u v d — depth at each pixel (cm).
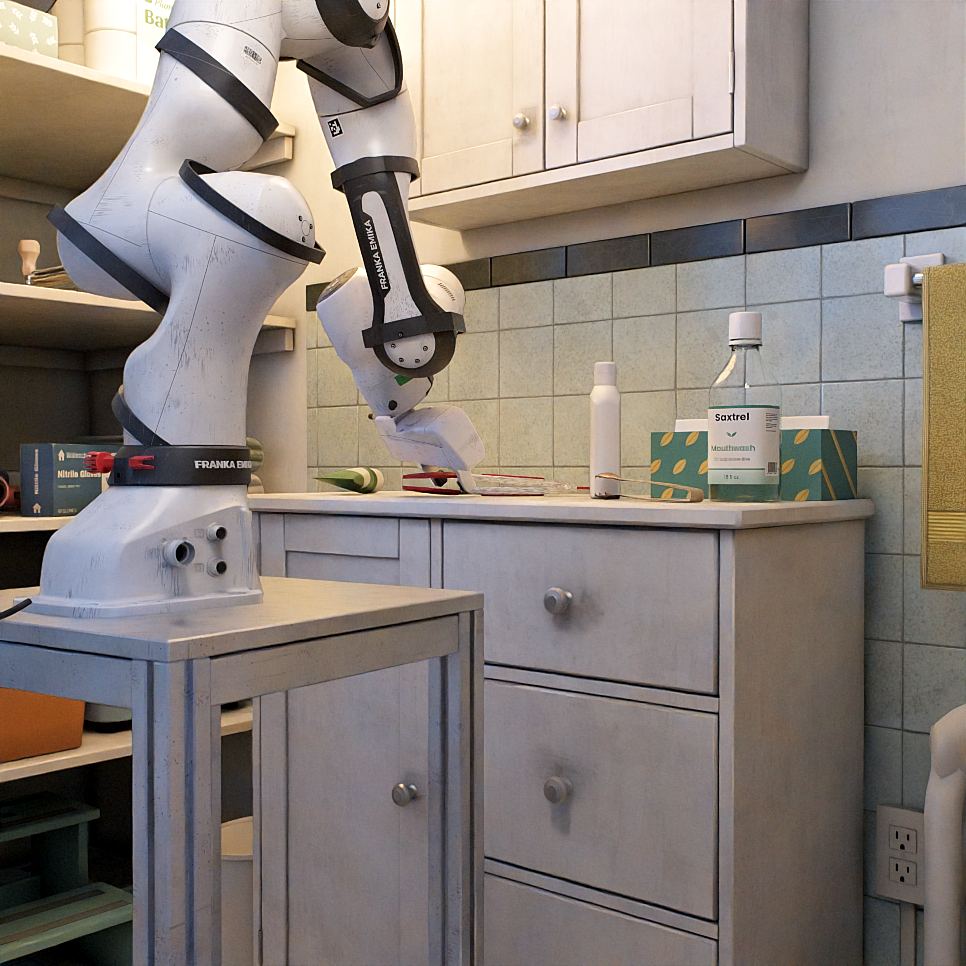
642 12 152.8
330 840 165.3
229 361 106.2
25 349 256.0
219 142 110.3
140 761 84.1
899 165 147.9
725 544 123.7
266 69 112.1
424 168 177.6
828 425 142.6
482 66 170.6
